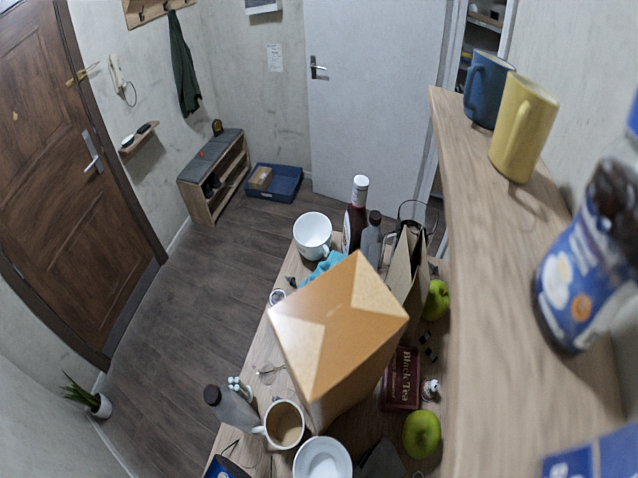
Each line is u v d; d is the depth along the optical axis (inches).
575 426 3.21
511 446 3.67
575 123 7.39
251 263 74.07
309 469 16.66
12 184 21.17
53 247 33.99
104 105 42.21
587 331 3.48
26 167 24.24
